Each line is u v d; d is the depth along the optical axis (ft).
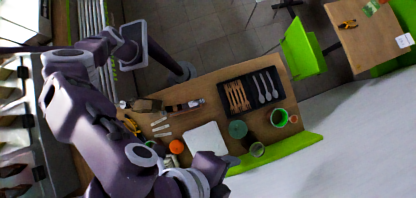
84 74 0.522
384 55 2.441
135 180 0.240
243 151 1.915
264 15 5.132
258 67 1.991
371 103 1.852
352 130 1.385
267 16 5.123
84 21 2.631
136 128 1.955
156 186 0.381
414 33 2.734
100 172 0.248
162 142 1.964
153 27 5.302
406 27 2.858
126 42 1.550
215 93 1.991
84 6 2.702
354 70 2.489
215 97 1.987
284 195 0.927
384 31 2.480
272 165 1.439
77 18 2.736
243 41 5.085
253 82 1.966
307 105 3.651
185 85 2.018
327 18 4.430
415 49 2.811
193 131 1.867
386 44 2.456
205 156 0.606
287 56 3.478
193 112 1.986
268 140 1.910
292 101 1.933
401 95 1.619
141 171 0.271
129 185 0.234
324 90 4.810
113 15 4.363
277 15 5.110
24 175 1.592
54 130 0.297
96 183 0.247
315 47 3.461
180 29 5.234
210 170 0.560
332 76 4.832
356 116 1.674
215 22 5.191
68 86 0.350
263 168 1.451
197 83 2.013
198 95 2.000
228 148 1.928
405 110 1.228
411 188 0.533
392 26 2.478
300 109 3.533
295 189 0.941
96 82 0.694
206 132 1.858
